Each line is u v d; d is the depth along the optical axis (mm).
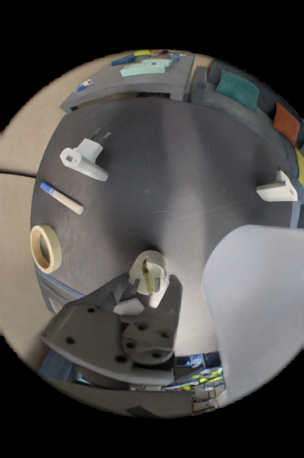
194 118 120
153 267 102
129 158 139
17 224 154
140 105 118
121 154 138
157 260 111
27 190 165
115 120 126
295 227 915
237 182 137
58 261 163
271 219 142
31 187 177
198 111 116
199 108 114
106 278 171
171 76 76
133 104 117
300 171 395
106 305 66
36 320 180
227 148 128
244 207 143
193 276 164
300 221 833
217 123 119
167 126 127
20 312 115
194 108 115
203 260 159
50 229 157
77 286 180
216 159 133
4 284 85
